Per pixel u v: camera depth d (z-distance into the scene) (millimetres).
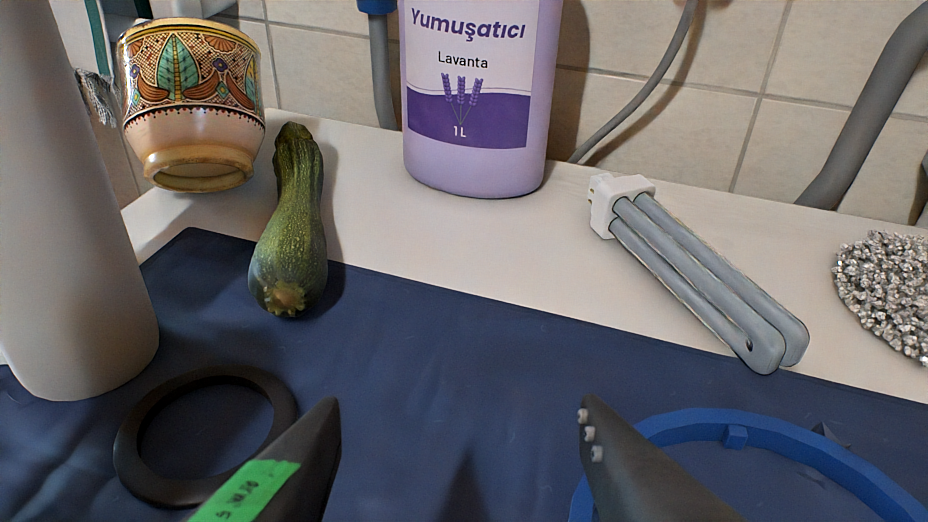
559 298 367
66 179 248
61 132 242
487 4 367
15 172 234
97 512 257
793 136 481
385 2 481
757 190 512
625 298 368
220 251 391
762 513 264
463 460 280
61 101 240
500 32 376
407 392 309
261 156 485
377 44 505
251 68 415
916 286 384
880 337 349
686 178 526
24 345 275
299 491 118
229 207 430
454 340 337
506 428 294
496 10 369
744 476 278
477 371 321
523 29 376
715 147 504
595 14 478
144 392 304
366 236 409
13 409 295
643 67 488
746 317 318
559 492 268
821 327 354
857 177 483
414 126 433
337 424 151
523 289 372
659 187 465
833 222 436
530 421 297
